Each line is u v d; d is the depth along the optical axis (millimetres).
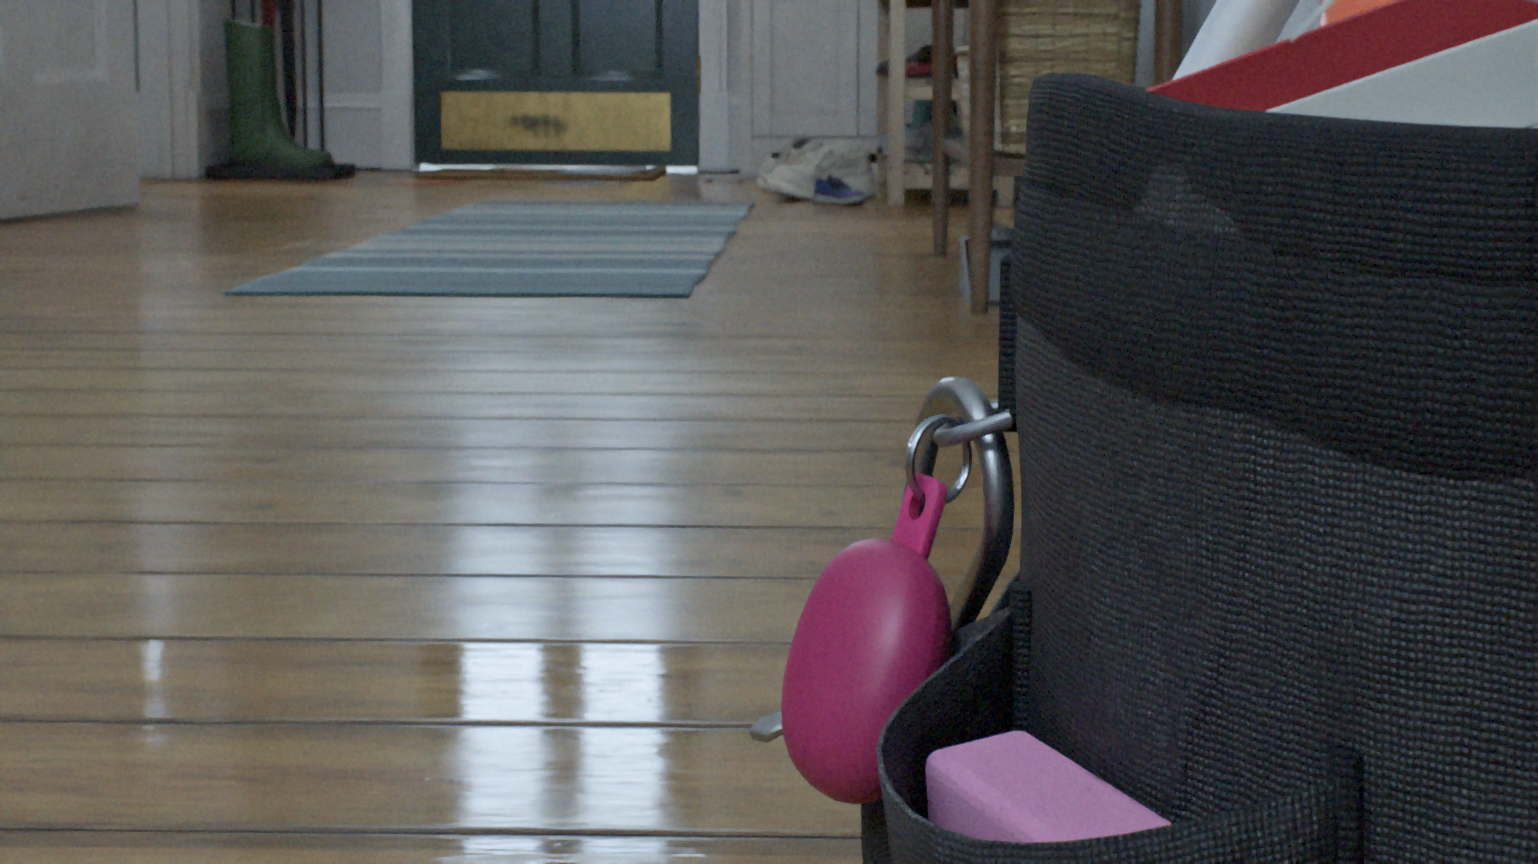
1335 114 354
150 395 1975
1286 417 323
